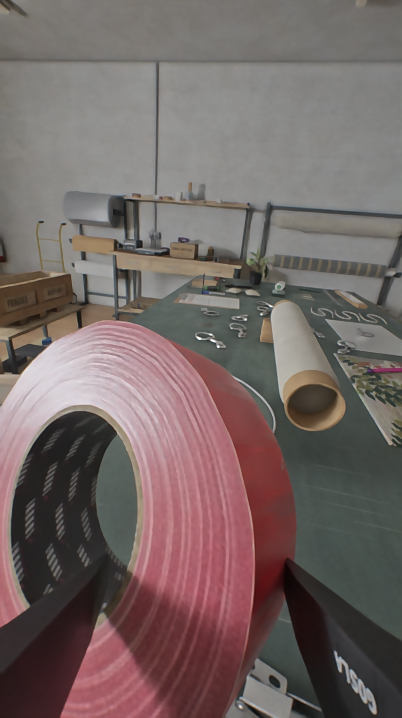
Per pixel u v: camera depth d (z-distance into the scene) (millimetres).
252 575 74
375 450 515
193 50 2962
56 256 4360
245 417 109
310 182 3375
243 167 3447
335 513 390
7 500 135
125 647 87
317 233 3562
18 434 144
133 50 3058
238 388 127
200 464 89
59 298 2388
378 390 722
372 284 3663
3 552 127
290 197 3471
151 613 85
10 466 140
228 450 86
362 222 3183
